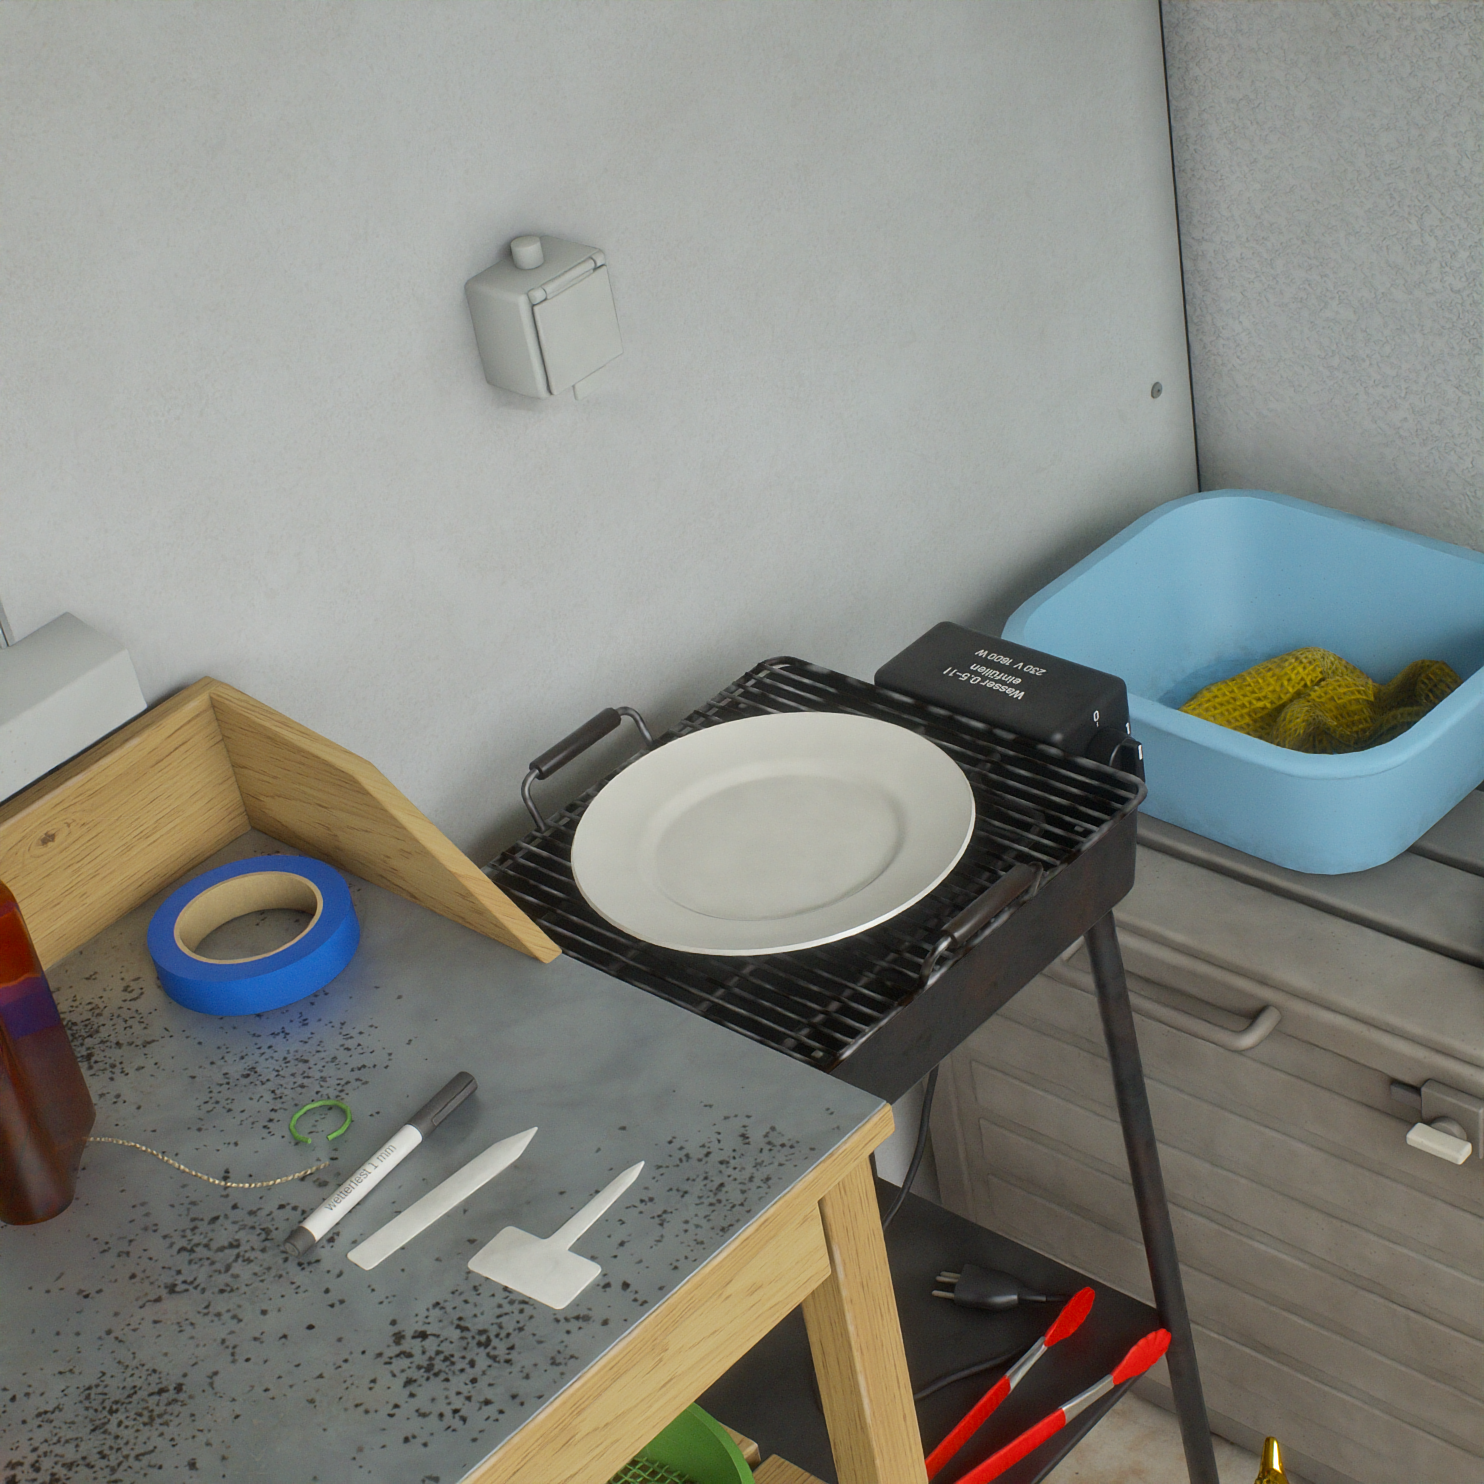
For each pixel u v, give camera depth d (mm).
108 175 1619
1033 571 2382
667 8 1894
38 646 1662
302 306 1746
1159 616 2298
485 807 1990
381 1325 1429
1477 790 2159
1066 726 1877
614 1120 1524
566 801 2048
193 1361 1428
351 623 1850
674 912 1760
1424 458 2352
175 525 1725
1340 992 2001
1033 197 2236
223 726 1738
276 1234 1492
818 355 2106
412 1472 1350
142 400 1681
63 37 1572
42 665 1650
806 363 2099
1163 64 2310
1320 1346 2219
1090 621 2245
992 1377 2075
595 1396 1395
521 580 1951
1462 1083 1947
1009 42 2160
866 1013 1685
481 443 1887
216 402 1720
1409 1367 2167
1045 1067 2261
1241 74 2269
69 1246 1507
